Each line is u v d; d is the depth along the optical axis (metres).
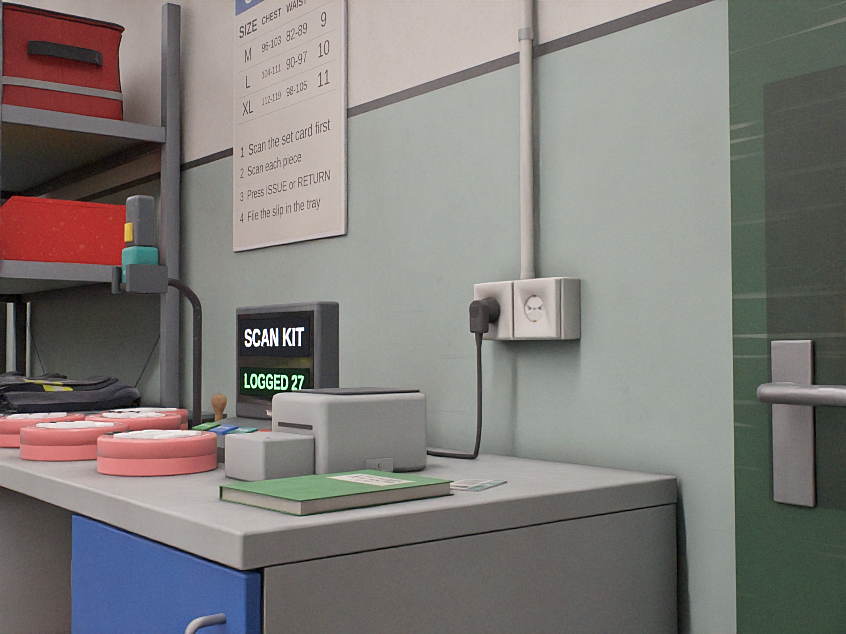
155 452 1.303
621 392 1.376
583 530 1.178
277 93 2.099
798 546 0.983
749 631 1.026
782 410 0.993
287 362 1.554
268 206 2.120
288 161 2.059
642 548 1.242
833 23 0.963
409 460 1.330
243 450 1.249
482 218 1.605
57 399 2.339
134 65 2.719
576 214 1.447
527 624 1.117
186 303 2.440
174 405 2.412
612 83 1.398
